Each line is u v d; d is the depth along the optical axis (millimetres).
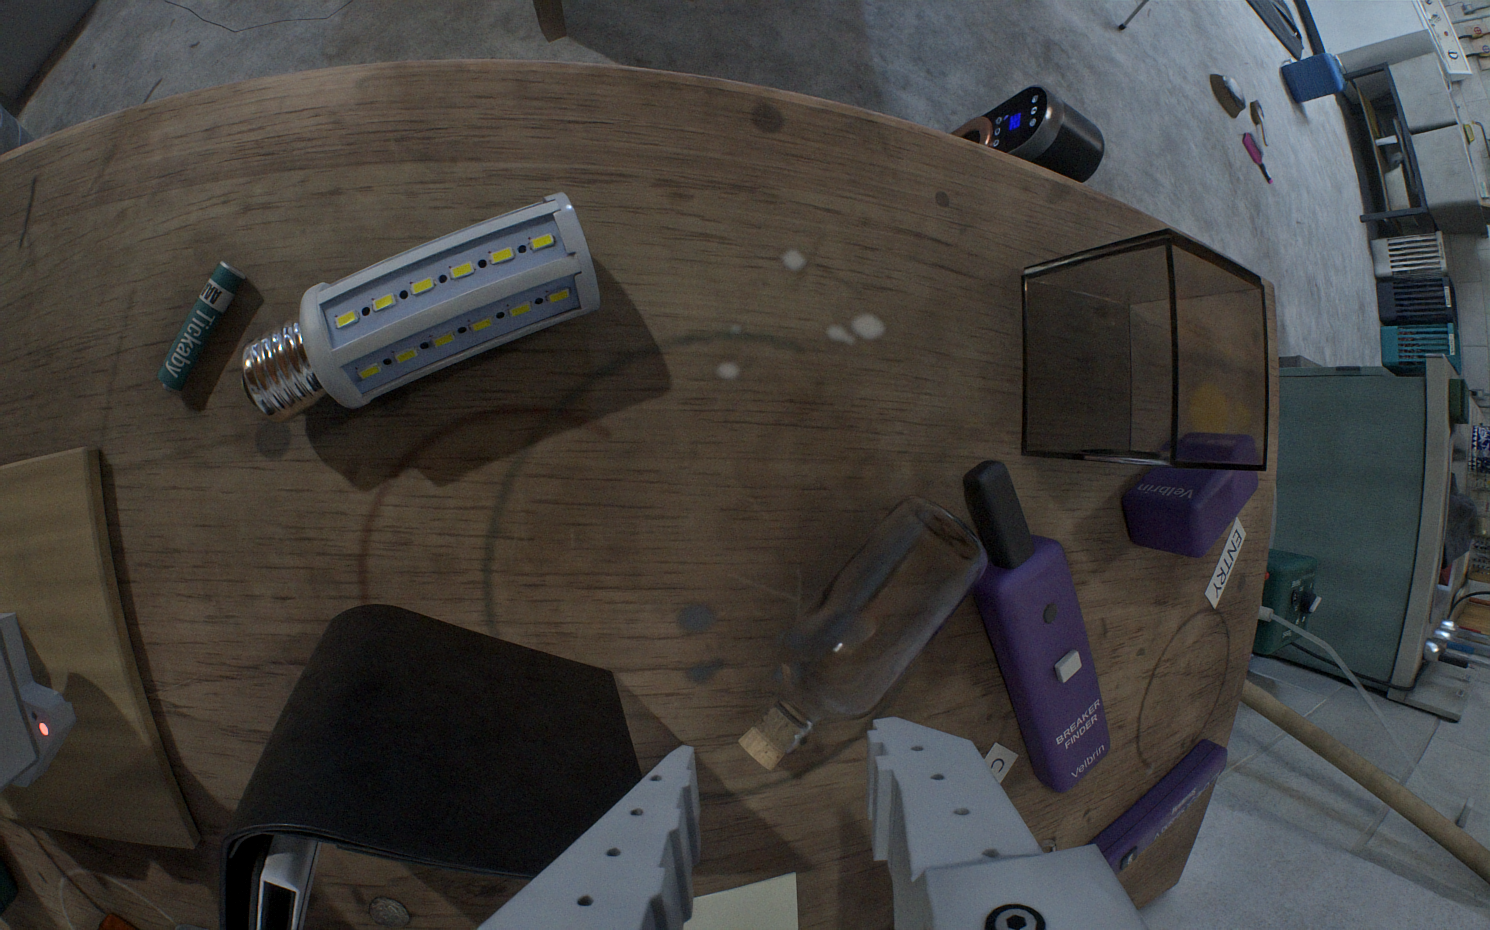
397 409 163
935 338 214
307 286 149
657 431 188
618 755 146
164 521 140
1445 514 516
